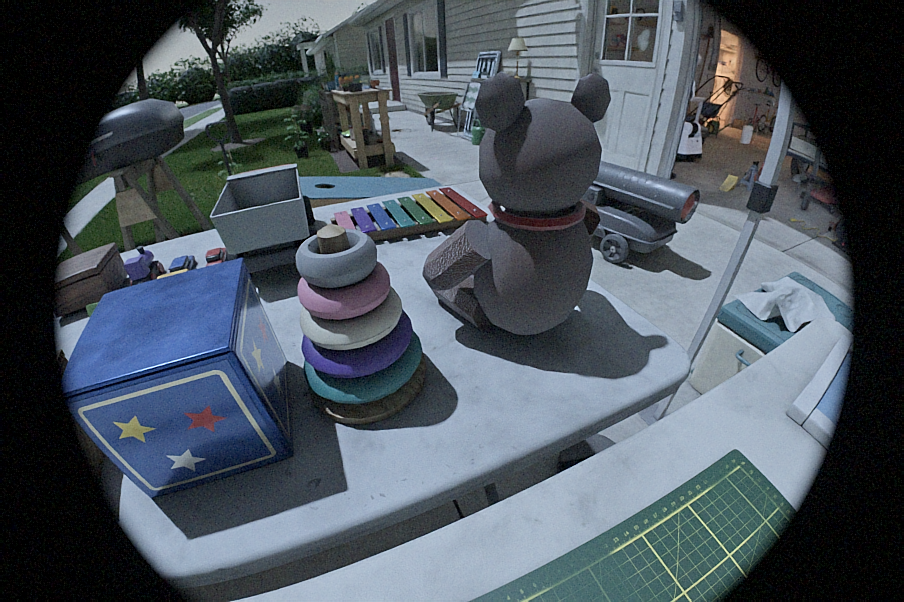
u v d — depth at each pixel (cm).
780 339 91.2
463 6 484.3
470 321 43.4
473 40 489.3
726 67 705.3
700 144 389.5
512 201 30.9
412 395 34.5
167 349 21.8
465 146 473.6
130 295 27.7
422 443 31.3
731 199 292.6
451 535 24.9
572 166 28.0
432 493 27.8
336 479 28.6
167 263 63.1
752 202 68.5
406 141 519.5
